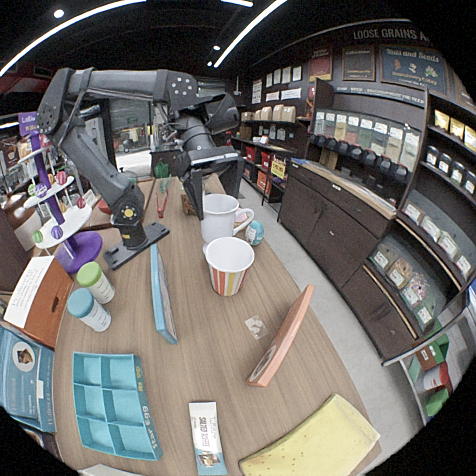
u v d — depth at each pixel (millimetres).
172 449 56
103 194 248
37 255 252
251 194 2831
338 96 1061
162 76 166
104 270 296
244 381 155
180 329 219
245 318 241
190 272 317
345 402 88
